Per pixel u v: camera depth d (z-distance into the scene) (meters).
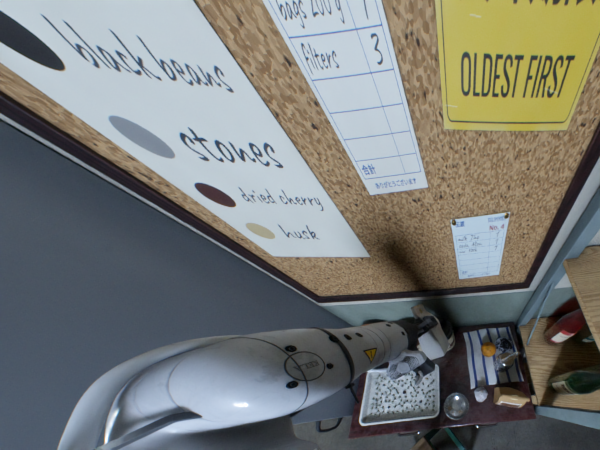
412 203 0.272
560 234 0.365
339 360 0.151
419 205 0.275
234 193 0.253
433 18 0.158
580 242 0.346
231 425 0.114
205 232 0.297
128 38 0.166
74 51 0.172
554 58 0.178
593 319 0.321
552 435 1.338
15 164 0.216
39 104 0.198
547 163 0.245
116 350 0.243
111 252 0.249
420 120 0.201
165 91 0.185
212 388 0.093
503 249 0.367
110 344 0.240
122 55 0.172
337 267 0.378
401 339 0.267
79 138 0.215
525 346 0.683
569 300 0.629
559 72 0.184
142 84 0.183
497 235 0.333
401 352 0.276
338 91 0.183
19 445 0.202
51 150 0.232
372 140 0.211
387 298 0.485
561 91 0.194
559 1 0.158
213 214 0.278
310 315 0.492
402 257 0.364
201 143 0.213
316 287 0.432
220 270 0.335
